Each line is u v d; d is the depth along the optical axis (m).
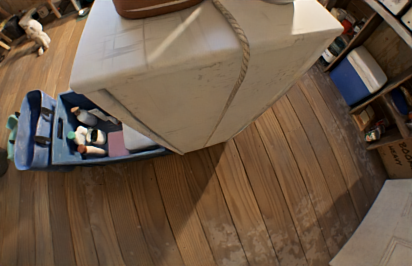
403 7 0.409
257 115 0.371
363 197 0.510
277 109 0.914
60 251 0.312
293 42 0.118
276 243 0.451
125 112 0.140
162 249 0.438
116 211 0.530
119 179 0.637
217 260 0.413
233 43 0.104
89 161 0.458
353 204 0.501
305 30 0.119
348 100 0.909
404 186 0.373
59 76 0.968
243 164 0.728
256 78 0.177
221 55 0.103
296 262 0.364
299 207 0.560
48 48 1.142
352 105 0.891
